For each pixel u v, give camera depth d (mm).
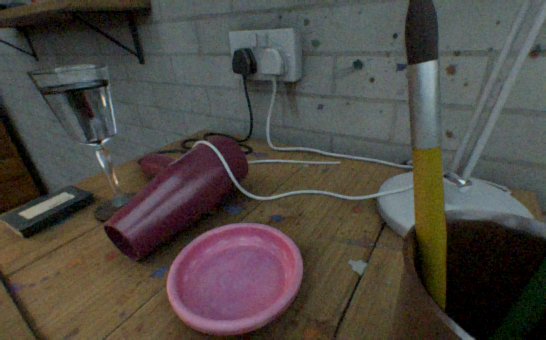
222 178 360
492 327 173
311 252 305
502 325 143
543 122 372
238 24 563
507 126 395
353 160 500
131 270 297
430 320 107
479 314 175
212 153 365
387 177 440
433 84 109
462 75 398
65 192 422
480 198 341
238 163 387
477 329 180
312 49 501
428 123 114
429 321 108
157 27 692
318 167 484
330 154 514
